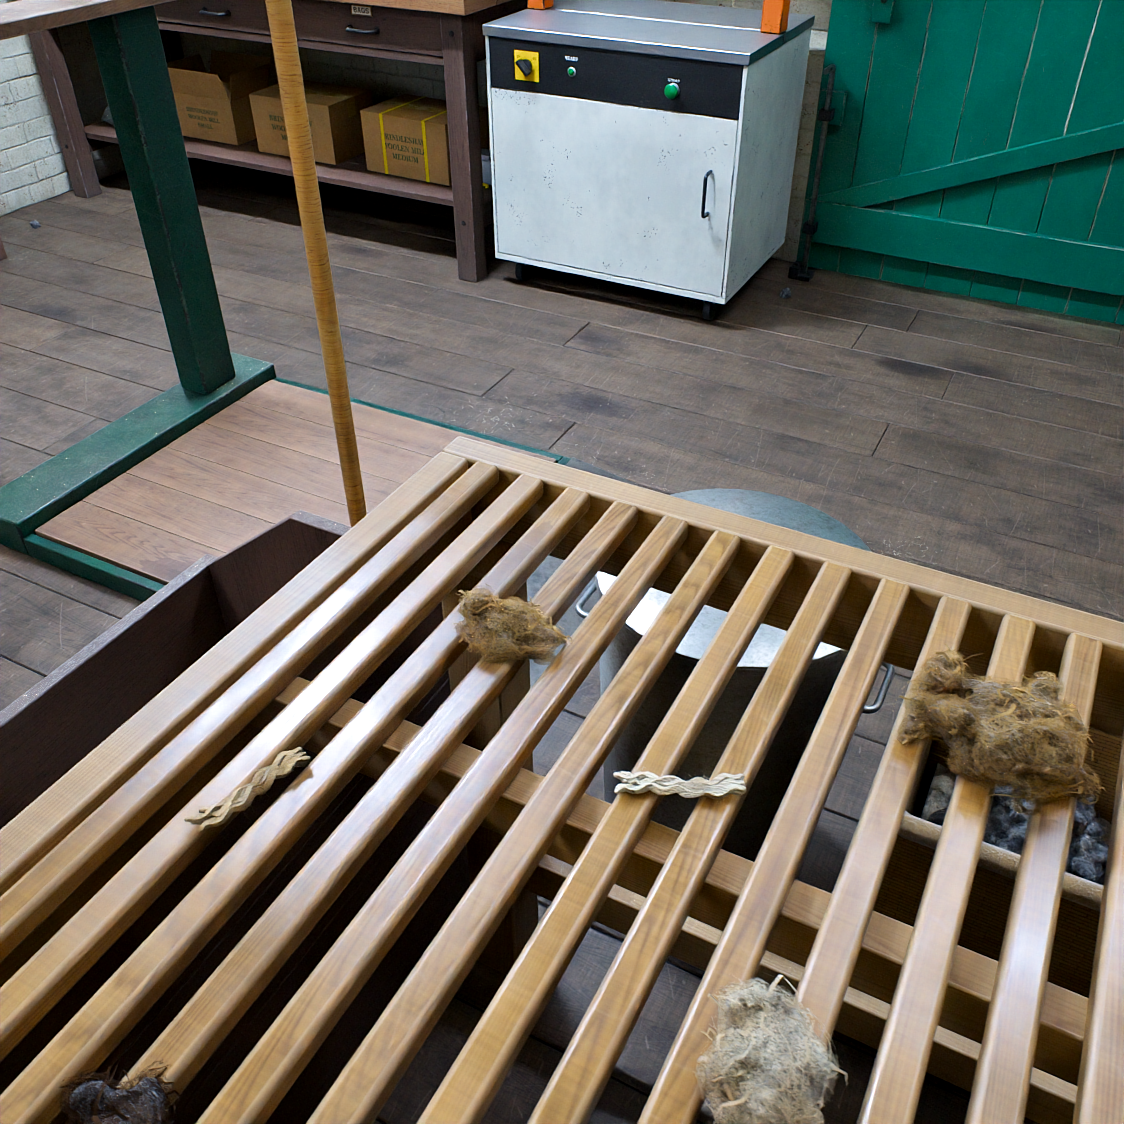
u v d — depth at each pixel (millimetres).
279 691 819
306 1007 595
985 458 2663
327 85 3895
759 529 968
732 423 2802
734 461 2653
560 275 3597
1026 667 894
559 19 3104
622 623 878
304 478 2486
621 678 806
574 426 2790
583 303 3413
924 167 3249
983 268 3309
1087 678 807
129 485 2462
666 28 3003
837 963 617
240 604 1486
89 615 2177
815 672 1260
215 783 724
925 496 2527
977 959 643
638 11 3201
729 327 3271
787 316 3336
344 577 924
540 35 2985
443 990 605
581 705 1972
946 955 621
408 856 676
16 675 2035
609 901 1336
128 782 725
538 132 3161
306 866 671
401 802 717
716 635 847
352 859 678
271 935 631
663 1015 1488
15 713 1242
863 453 2683
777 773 1371
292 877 1107
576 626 2132
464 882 1555
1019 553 2348
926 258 3374
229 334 3230
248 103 3966
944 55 3054
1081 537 2395
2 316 3332
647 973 612
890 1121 545
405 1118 1375
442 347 3160
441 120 3524
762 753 751
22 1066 820
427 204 4163
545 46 3002
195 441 2620
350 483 1353
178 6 3491
